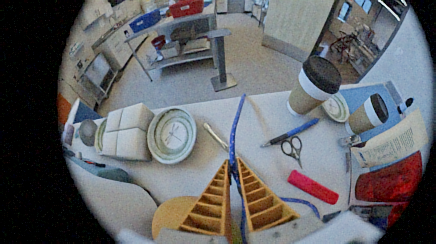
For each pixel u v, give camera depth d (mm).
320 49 1965
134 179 103
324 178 140
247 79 1479
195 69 1517
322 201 116
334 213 96
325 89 116
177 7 729
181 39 1405
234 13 3252
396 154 56
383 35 2919
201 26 1662
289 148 171
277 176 145
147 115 150
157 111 182
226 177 78
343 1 2877
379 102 106
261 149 168
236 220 103
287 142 176
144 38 2107
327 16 1005
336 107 215
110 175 56
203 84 1377
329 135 186
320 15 1056
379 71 576
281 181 141
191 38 1450
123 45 1275
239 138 174
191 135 157
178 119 170
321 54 2201
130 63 1586
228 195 66
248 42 2029
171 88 1304
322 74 119
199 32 1752
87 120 80
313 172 148
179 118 171
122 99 1110
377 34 3409
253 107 207
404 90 303
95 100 762
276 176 145
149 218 54
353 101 242
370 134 185
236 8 3116
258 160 158
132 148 99
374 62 611
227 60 1666
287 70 1668
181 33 1322
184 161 144
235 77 1481
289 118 201
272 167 153
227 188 69
